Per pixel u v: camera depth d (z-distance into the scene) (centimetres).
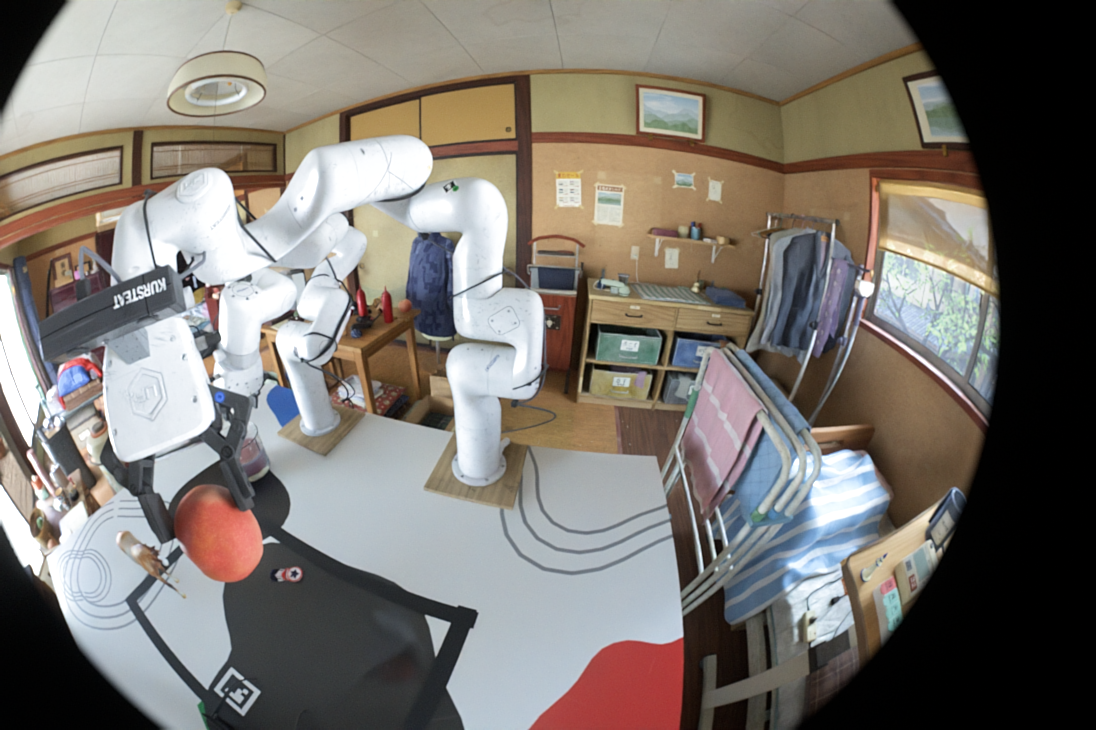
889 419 45.6
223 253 24.2
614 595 34.7
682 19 83.5
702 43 98.0
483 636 30.4
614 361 189.6
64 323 6.4
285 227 31.5
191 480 49.9
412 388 229.9
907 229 37.1
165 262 17.8
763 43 70.1
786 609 27.7
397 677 22.4
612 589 36.0
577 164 200.6
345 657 24.0
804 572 32.6
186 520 11.7
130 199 123.9
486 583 40.0
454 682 22.4
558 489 60.1
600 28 113.9
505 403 210.9
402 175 34.8
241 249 27.5
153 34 40.2
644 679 18.3
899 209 40.1
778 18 45.3
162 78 76.9
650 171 184.9
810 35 40.1
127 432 11.1
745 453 49.0
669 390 180.8
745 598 45.4
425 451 72.9
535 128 200.3
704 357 79.1
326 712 13.4
